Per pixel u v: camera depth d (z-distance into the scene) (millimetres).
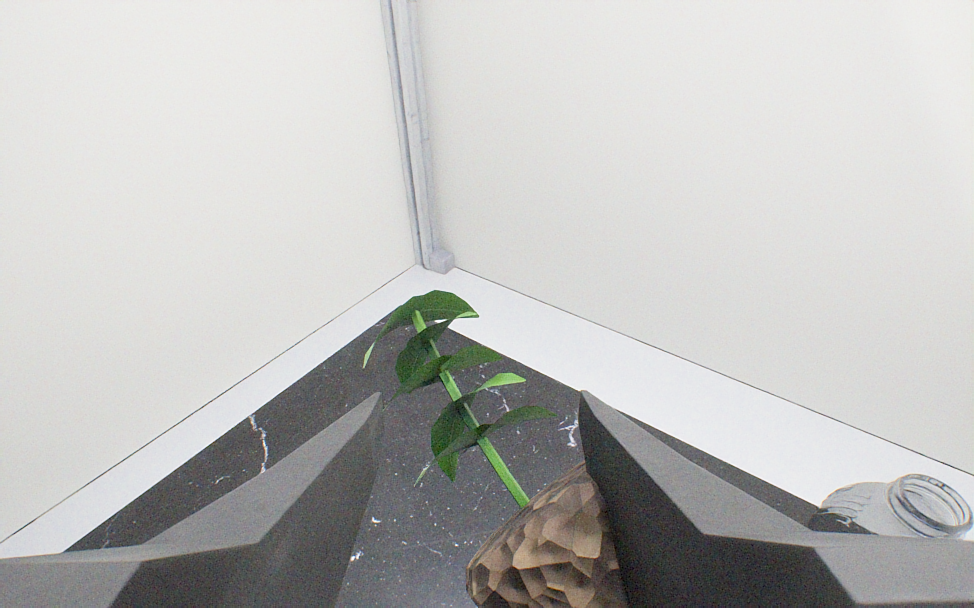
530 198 587
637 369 564
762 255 458
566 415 510
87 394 426
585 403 117
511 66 509
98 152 371
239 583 63
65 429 421
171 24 380
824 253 425
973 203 349
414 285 705
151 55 377
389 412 517
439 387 544
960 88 323
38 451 410
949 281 382
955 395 423
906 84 337
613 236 545
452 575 384
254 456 475
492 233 657
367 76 552
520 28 482
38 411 400
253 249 510
